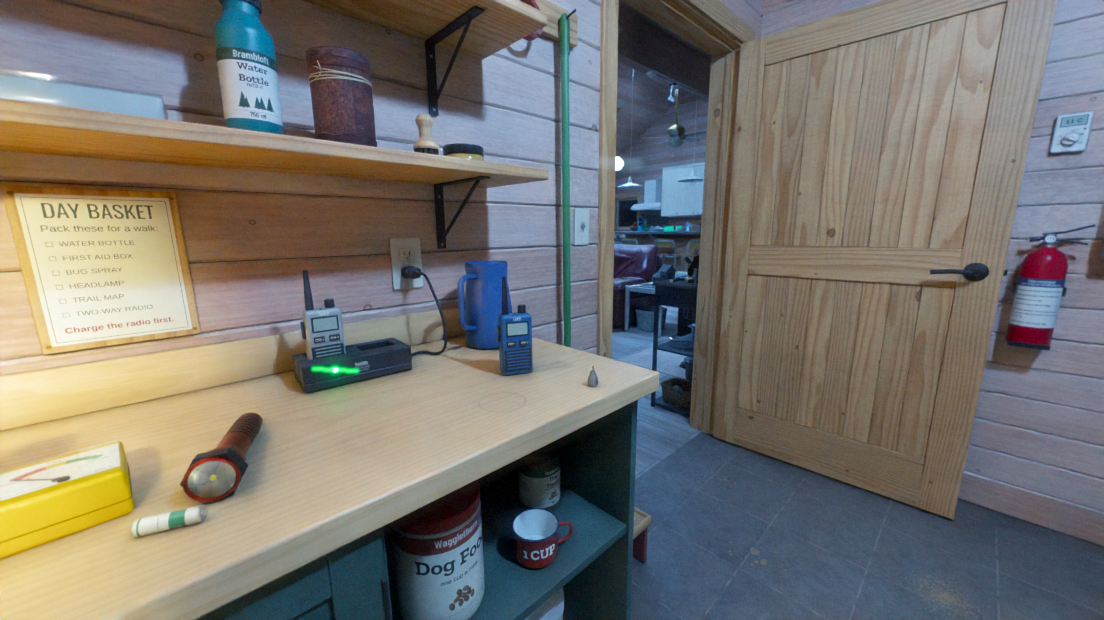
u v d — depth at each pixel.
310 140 0.567
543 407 0.609
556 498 0.867
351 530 0.392
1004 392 1.590
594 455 0.872
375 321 0.877
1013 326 1.480
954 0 1.398
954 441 1.557
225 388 0.695
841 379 1.794
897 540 1.507
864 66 1.593
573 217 1.281
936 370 1.572
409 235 0.923
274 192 0.743
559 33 1.118
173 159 0.599
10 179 0.542
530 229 1.166
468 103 0.981
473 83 0.984
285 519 0.376
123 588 0.304
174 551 0.339
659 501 1.736
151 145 0.503
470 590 0.626
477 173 0.774
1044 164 1.443
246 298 0.731
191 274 0.676
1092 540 1.481
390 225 0.891
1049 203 1.447
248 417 0.519
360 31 0.801
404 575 0.599
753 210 1.948
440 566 0.588
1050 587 1.305
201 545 0.346
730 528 1.575
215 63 0.662
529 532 0.794
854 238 1.691
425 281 0.965
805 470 1.948
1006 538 1.512
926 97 1.485
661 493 1.788
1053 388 1.499
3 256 0.543
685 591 1.303
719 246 2.109
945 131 1.464
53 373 0.574
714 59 2.010
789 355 1.927
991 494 1.656
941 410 1.570
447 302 1.013
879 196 1.617
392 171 0.738
